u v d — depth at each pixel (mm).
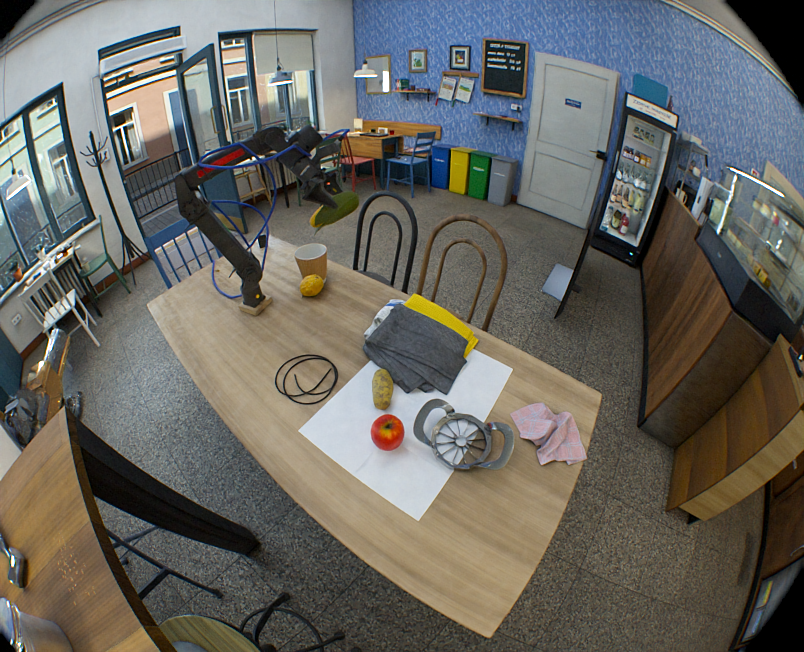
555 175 2956
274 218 3243
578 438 529
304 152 614
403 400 635
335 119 3944
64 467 251
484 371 682
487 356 715
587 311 1970
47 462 246
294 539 1014
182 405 1465
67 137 1321
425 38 2673
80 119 1294
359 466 531
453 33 2428
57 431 292
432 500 480
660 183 1755
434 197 3574
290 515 1089
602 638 527
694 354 882
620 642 468
